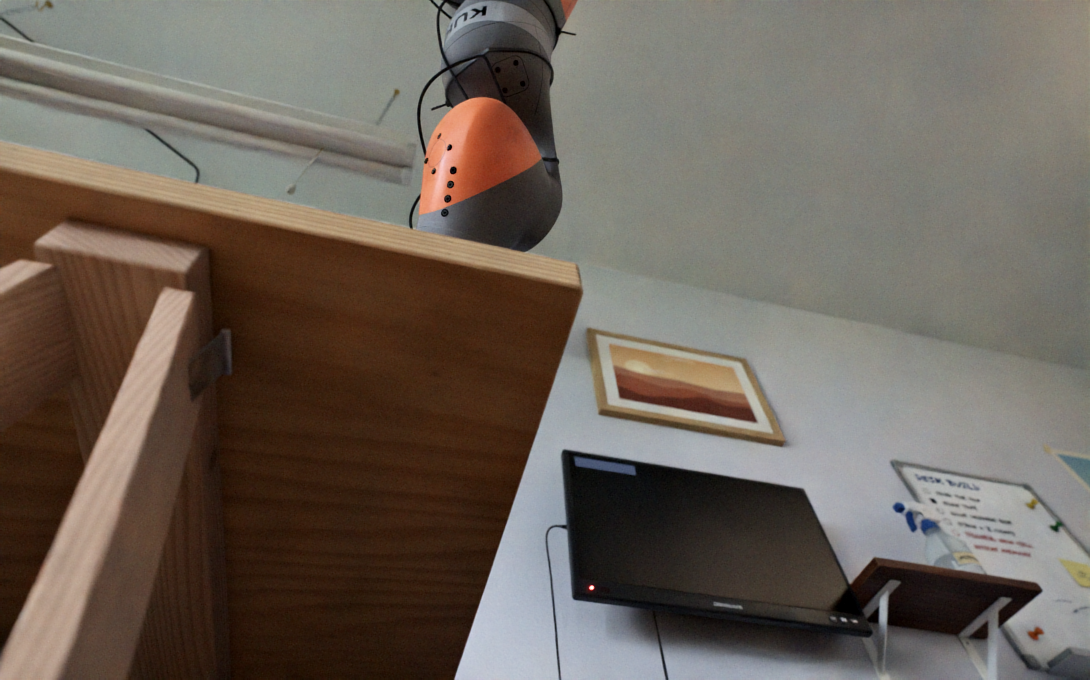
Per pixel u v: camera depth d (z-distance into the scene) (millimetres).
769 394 1856
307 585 658
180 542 556
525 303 465
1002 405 2149
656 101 1936
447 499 586
